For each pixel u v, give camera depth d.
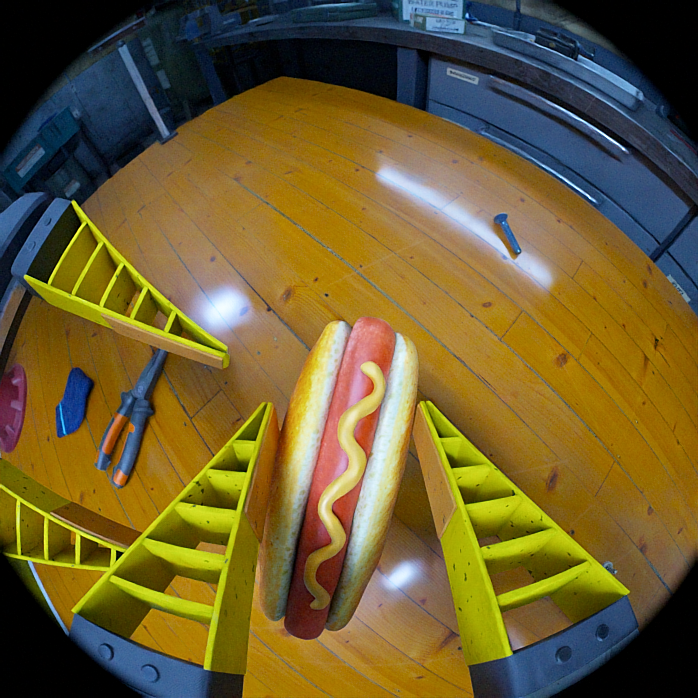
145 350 0.362
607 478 0.250
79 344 0.382
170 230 0.450
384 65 1.153
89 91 1.279
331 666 0.202
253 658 0.206
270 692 0.183
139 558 0.053
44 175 1.505
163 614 0.225
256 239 0.414
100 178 2.037
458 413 0.301
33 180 1.419
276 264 0.391
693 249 0.300
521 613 0.207
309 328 0.351
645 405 0.273
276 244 0.405
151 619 0.220
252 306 0.370
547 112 0.394
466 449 0.096
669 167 0.241
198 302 0.381
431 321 0.342
